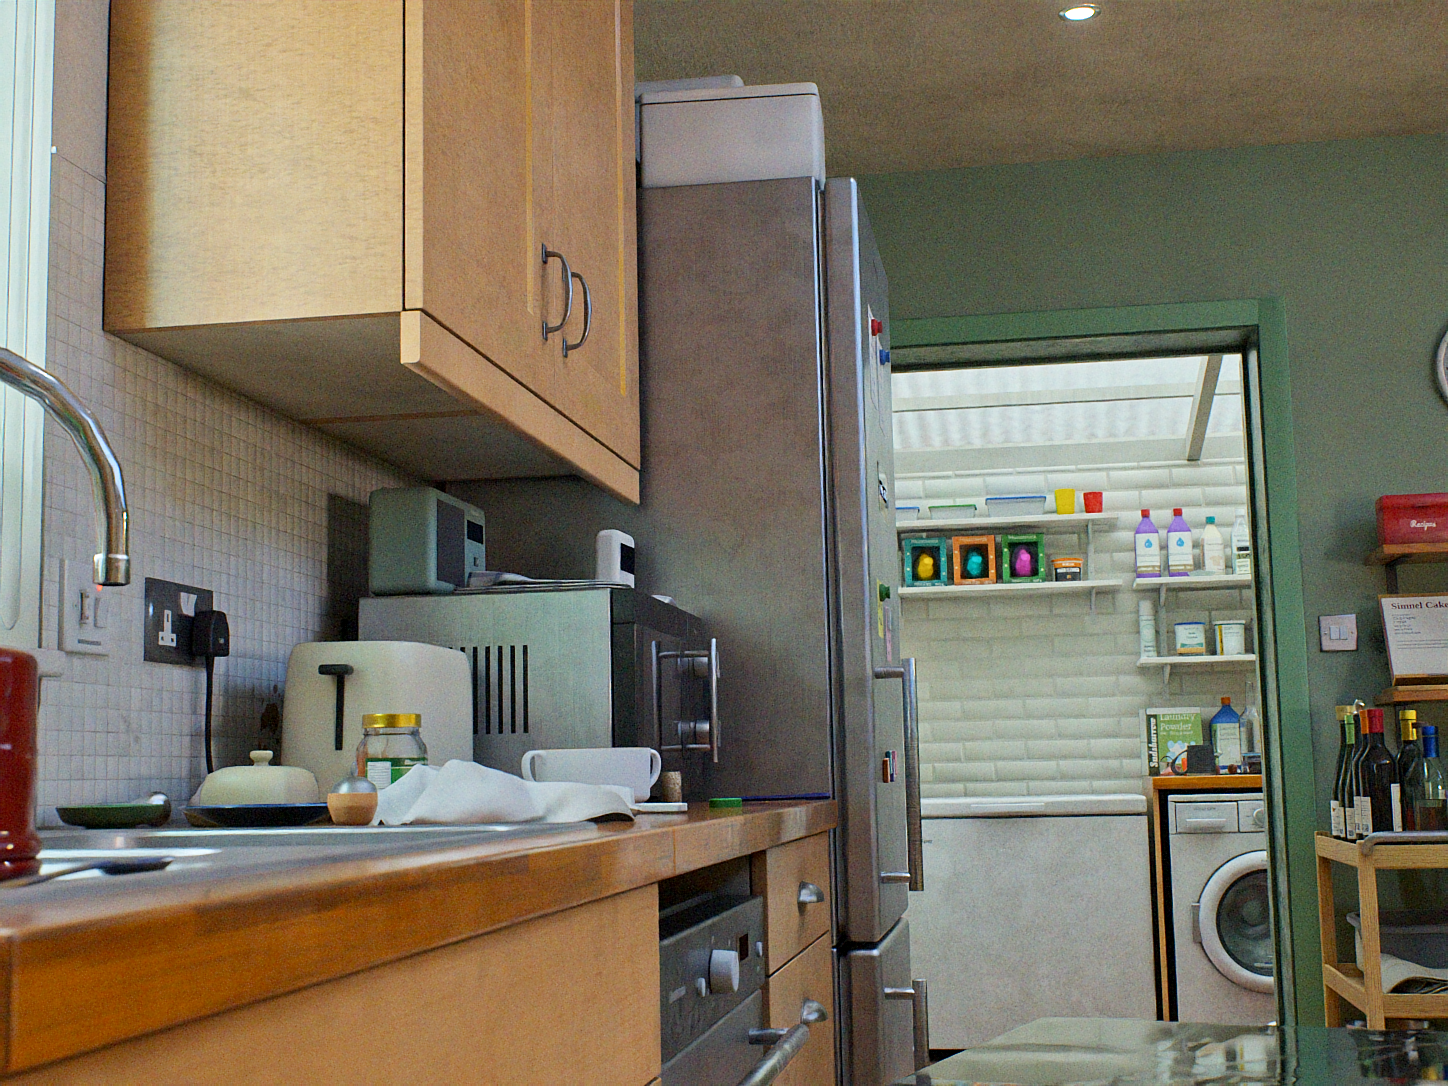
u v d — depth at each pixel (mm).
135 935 585
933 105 4225
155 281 1829
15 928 525
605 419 2537
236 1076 693
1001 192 4641
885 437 3139
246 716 2129
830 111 4250
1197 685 6627
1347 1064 1889
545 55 2291
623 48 2759
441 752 2051
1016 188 4635
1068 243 4597
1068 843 6039
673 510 2775
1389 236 4467
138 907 606
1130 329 4535
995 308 4608
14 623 1689
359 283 1793
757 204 2810
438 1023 925
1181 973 5938
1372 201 4484
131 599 1868
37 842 810
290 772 1797
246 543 2149
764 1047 2036
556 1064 1144
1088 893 6010
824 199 2804
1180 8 3709
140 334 1851
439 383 1872
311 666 1994
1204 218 4547
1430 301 4433
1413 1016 3613
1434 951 3869
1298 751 4345
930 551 6757
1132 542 6726
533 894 1046
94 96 1841
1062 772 6670
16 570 1707
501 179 2097
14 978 517
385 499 2338
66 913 584
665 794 2233
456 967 958
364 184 1804
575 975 1199
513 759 2254
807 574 2729
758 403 2772
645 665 2335
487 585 2370
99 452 1265
